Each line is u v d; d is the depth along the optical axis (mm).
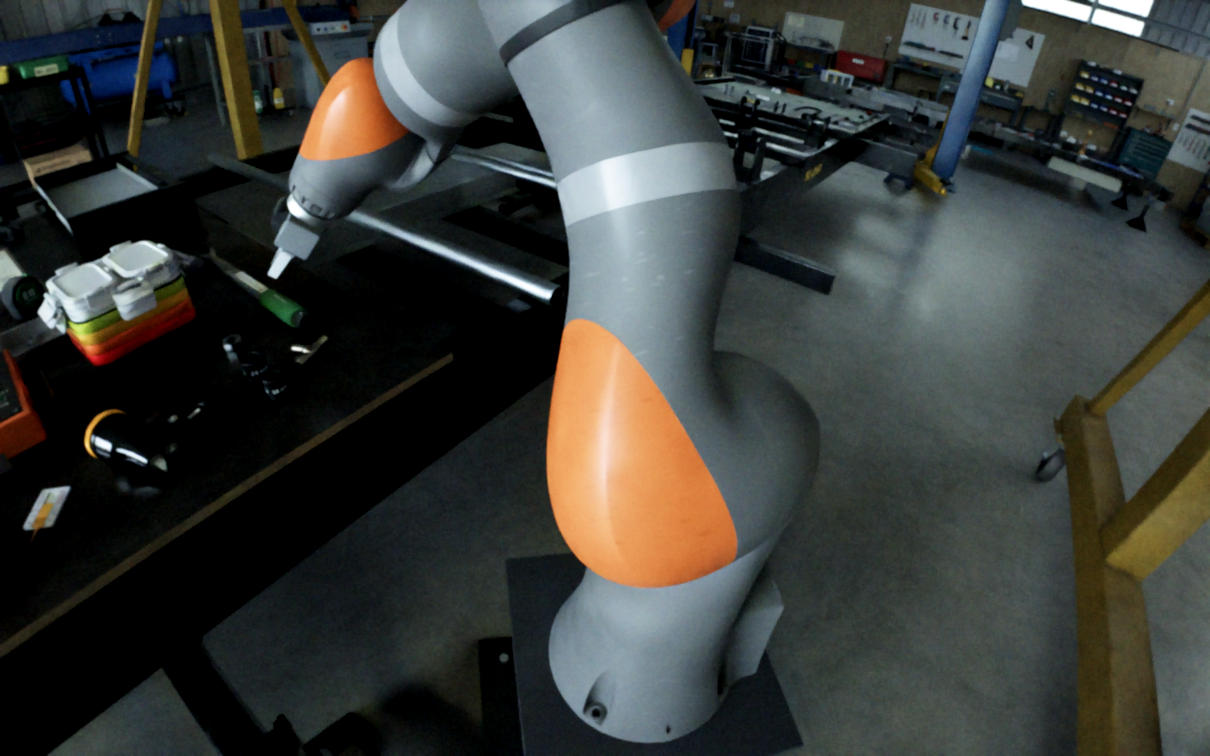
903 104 5940
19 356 699
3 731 415
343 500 782
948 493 1479
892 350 2109
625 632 499
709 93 3634
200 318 865
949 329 2319
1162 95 6577
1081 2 6839
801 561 1264
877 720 952
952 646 1085
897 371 1986
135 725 787
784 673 1032
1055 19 7054
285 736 547
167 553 551
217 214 1393
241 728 495
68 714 483
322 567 1129
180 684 518
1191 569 1259
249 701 871
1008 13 3706
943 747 902
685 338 350
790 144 2506
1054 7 7122
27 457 542
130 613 527
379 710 903
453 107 484
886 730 935
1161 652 1047
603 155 345
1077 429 1316
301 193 628
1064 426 1417
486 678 970
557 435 382
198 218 1143
